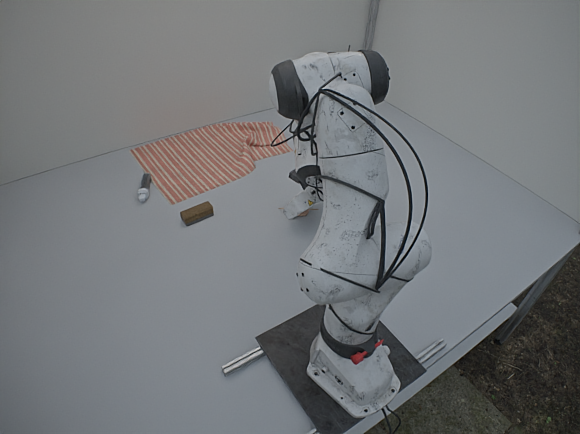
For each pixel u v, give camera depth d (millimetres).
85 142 1458
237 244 1212
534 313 1996
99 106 1410
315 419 813
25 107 1260
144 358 918
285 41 1696
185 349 943
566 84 1259
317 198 1239
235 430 811
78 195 1338
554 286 2141
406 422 1560
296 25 1677
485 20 1419
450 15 1534
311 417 816
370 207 631
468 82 1579
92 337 947
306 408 830
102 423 798
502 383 1701
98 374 878
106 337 950
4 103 1213
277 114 1835
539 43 1285
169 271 1118
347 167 620
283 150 1609
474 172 1579
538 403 1631
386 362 838
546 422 1567
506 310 1717
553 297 2080
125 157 1519
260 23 1578
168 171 1464
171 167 1483
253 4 1511
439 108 1749
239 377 900
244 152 1520
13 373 857
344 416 821
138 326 981
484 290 1128
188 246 1194
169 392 862
